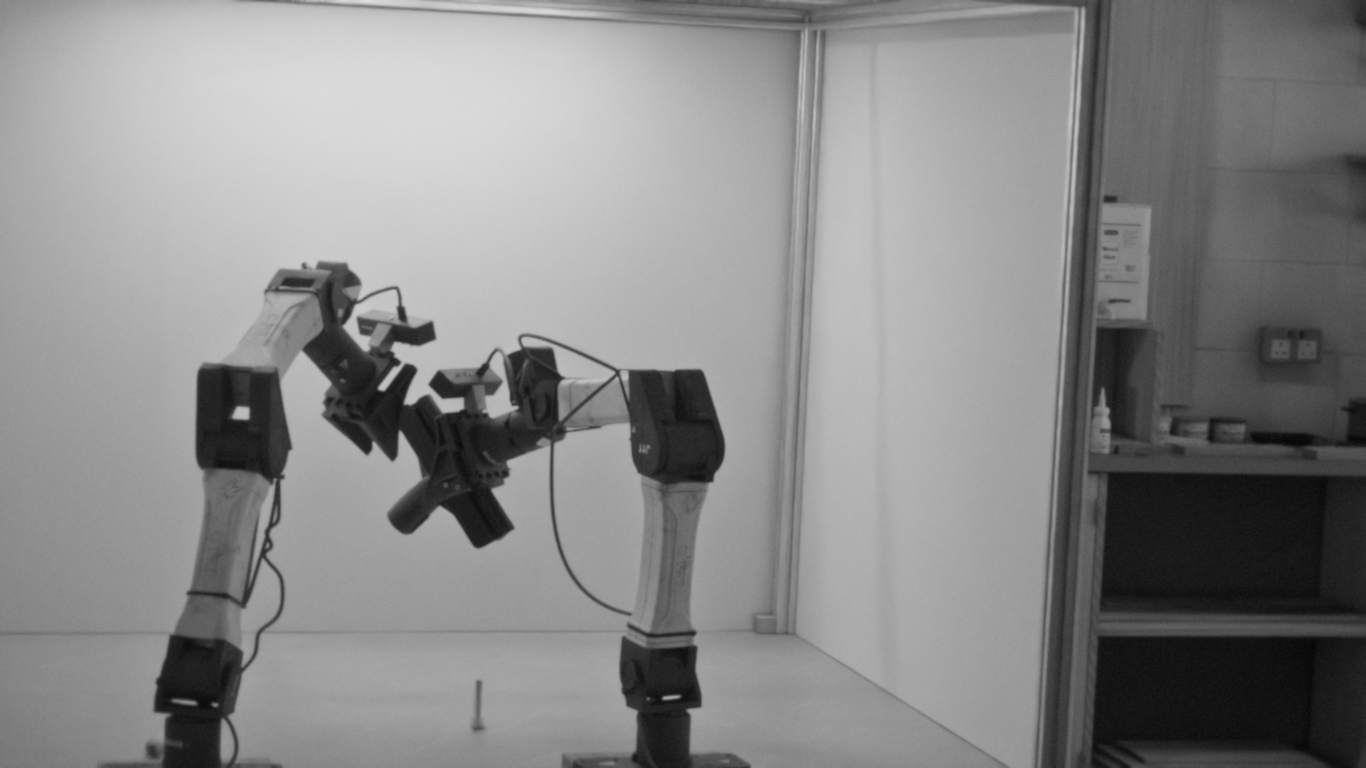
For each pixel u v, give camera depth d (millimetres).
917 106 3712
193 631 3027
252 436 3084
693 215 4111
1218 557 6891
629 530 4133
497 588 4089
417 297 4014
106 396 3911
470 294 4034
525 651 3952
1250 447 6475
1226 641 6918
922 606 3654
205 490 3078
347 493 4016
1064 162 3224
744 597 4192
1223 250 6822
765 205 4139
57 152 3860
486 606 4087
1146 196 6743
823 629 4055
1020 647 3324
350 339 3347
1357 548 6764
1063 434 3144
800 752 3383
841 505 3987
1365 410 6718
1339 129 6861
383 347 3396
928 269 3658
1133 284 6553
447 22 3986
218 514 3065
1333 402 6930
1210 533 6879
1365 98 6868
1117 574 6834
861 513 3901
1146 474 6825
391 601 4049
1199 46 6736
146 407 3927
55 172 3862
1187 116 6747
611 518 4124
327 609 4025
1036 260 3300
